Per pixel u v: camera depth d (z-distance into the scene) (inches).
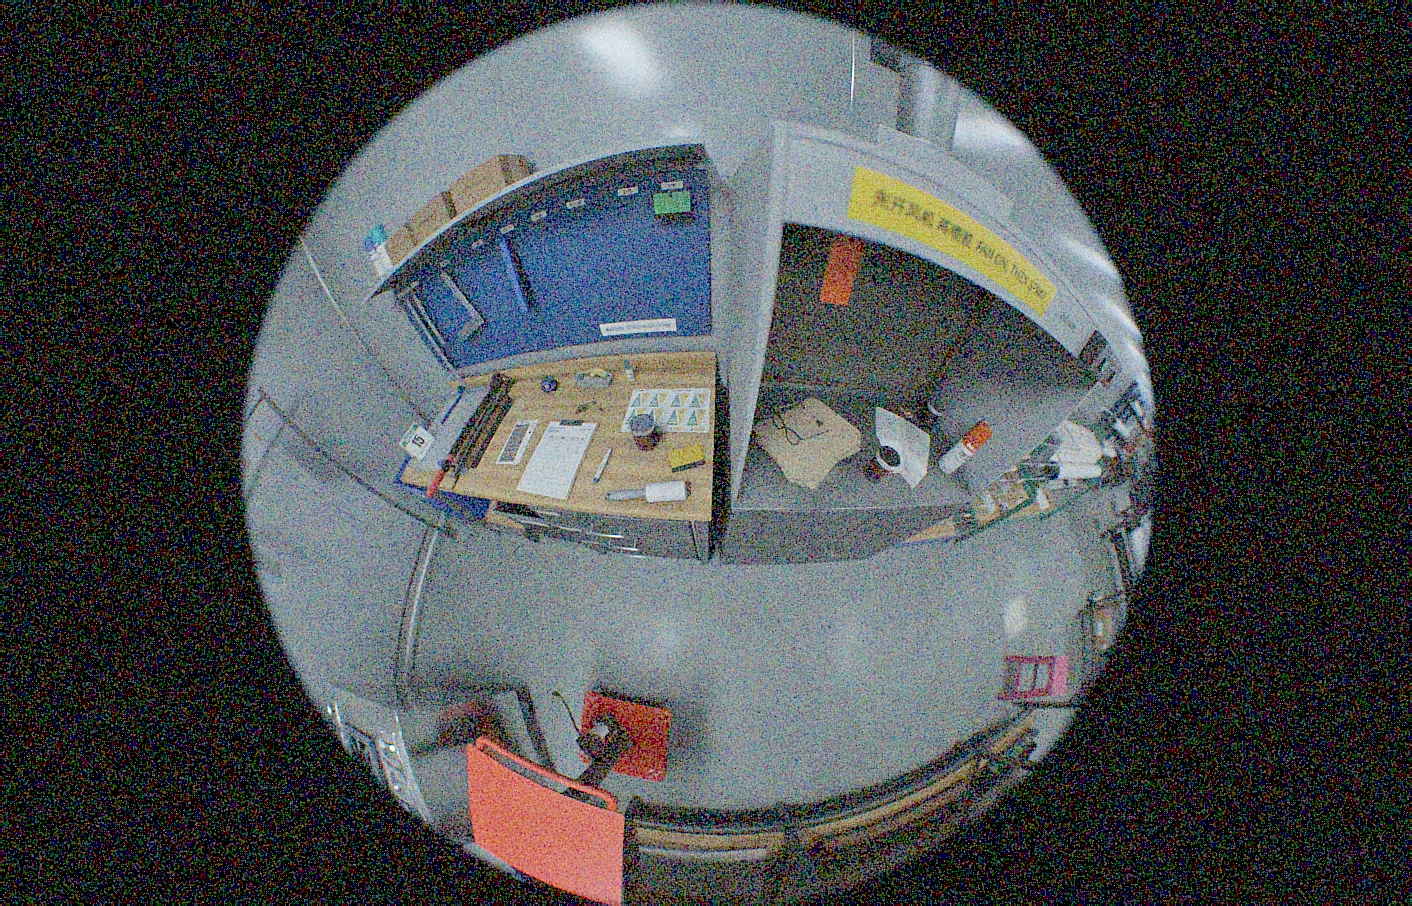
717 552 55.56
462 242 18.80
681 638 45.03
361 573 26.28
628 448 30.84
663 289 29.28
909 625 40.46
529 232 20.61
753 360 11.40
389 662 24.55
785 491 25.01
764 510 24.33
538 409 36.21
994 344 16.79
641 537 36.07
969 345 21.12
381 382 35.37
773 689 37.57
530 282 26.75
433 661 33.82
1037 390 11.67
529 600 48.49
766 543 35.16
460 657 36.83
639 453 30.34
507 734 21.80
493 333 33.14
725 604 48.87
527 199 17.13
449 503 41.48
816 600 47.65
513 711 27.20
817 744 28.56
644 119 11.24
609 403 35.68
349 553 23.91
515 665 38.76
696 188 18.21
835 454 25.96
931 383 29.15
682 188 18.23
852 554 43.68
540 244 22.35
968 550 47.40
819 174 4.38
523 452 31.27
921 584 45.46
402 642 32.25
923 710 26.91
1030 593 32.71
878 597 45.86
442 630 39.95
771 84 7.02
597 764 18.76
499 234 19.71
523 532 51.95
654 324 33.88
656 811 20.17
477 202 12.22
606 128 11.63
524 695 34.73
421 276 20.49
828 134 3.12
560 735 30.22
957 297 17.67
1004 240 3.20
